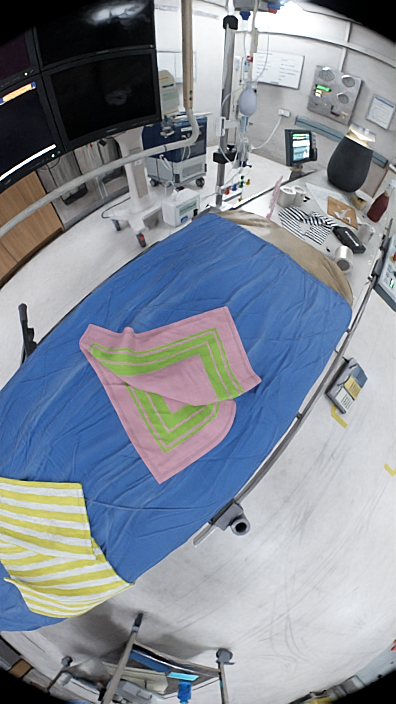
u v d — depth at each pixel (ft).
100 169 1.796
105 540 0.799
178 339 1.188
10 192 3.294
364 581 2.232
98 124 1.436
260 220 1.626
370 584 2.141
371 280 1.881
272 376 1.118
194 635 2.014
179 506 0.883
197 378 1.023
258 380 1.056
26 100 0.602
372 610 1.646
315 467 3.455
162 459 0.966
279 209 2.094
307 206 2.172
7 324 4.557
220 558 2.867
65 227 5.706
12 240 4.370
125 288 1.312
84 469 0.938
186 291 1.300
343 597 2.141
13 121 0.725
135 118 1.616
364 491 3.180
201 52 2.924
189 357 1.103
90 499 0.877
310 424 3.756
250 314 1.251
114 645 1.652
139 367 1.105
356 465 3.405
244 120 1.182
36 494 0.845
